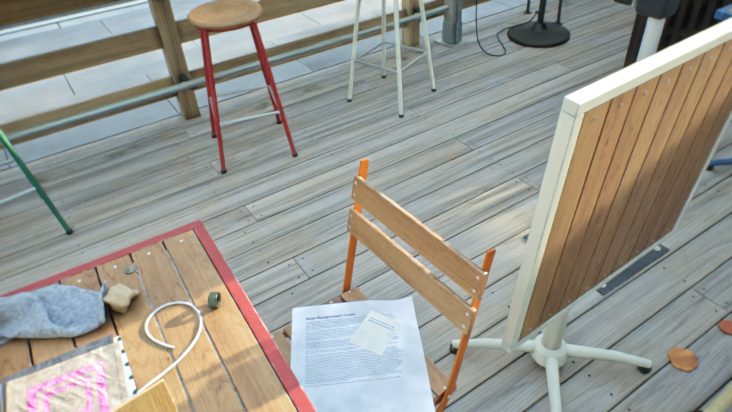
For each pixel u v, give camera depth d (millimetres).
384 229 2376
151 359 1002
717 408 964
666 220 1538
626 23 4033
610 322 1941
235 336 1034
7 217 2561
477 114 3104
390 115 3138
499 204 2476
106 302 1063
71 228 2443
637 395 1718
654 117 1096
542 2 3755
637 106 1021
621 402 1704
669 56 1005
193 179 2728
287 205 2535
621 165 1129
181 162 2849
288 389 940
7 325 1059
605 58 3593
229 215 2496
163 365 991
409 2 3667
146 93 2797
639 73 958
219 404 925
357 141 2937
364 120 3106
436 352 1874
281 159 2834
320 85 3467
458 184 2604
